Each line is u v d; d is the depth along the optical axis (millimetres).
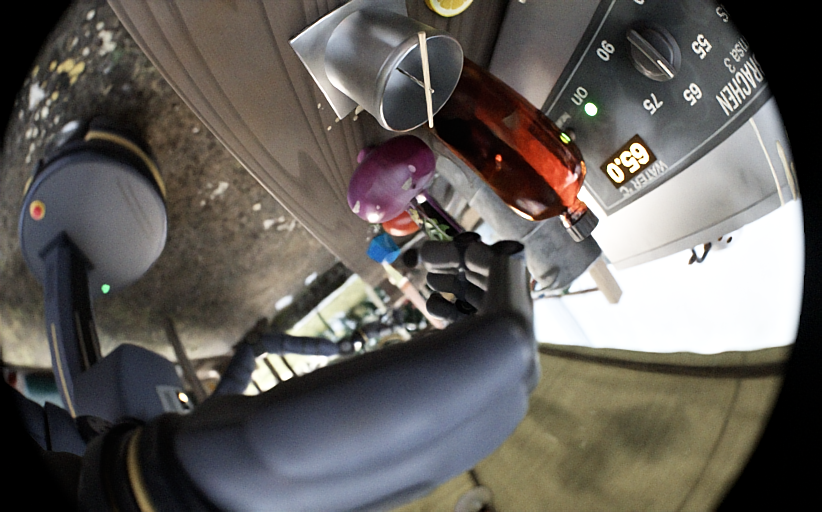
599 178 192
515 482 865
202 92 84
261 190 1068
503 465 1061
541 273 340
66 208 184
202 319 1429
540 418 1136
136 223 412
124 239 398
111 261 384
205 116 96
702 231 99
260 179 169
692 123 67
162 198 451
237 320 1891
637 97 102
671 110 80
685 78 51
